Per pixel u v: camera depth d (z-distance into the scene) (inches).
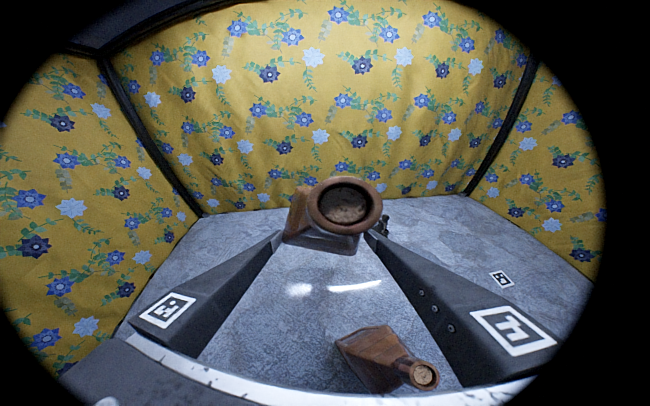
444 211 20.83
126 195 15.15
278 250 19.14
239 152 20.21
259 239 21.47
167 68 11.01
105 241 12.18
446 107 13.77
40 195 6.60
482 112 13.09
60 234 7.99
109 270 11.78
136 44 8.16
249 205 28.25
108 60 8.29
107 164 12.54
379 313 10.76
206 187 25.23
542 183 10.63
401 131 17.12
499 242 13.42
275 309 12.49
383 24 7.91
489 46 6.68
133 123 14.45
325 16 7.86
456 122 14.80
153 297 14.05
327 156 20.63
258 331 10.79
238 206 28.06
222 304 2.12
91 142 10.39
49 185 7.18
